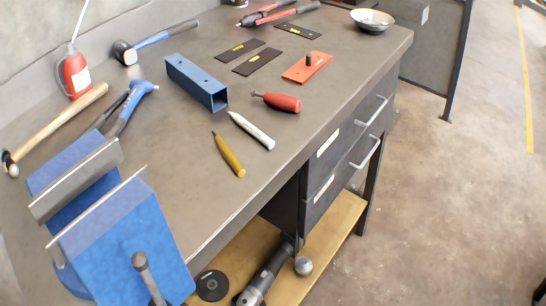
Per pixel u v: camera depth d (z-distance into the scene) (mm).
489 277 1286
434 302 1245
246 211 502
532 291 1160
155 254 286
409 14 1297
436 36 2026
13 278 773
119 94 738
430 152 1981
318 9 1145
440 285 1303
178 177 533
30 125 658
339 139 773
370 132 978
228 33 982
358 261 1441
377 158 1281
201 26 1039
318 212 823
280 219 826
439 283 1312
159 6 986
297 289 1117
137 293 274
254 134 599
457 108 2358
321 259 1207
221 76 780
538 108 2399
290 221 802
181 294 318
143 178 300
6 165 515
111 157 330
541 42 3894
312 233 1298
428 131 2142
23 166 547
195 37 970
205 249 444
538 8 5548
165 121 650
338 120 688
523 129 2154
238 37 955
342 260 1450
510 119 2255
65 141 608
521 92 2601
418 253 1446
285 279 1149
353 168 949
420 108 2350
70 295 359
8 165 516
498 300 1182
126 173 539
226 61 832
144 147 591
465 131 2139
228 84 751
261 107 679
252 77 773
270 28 1004
